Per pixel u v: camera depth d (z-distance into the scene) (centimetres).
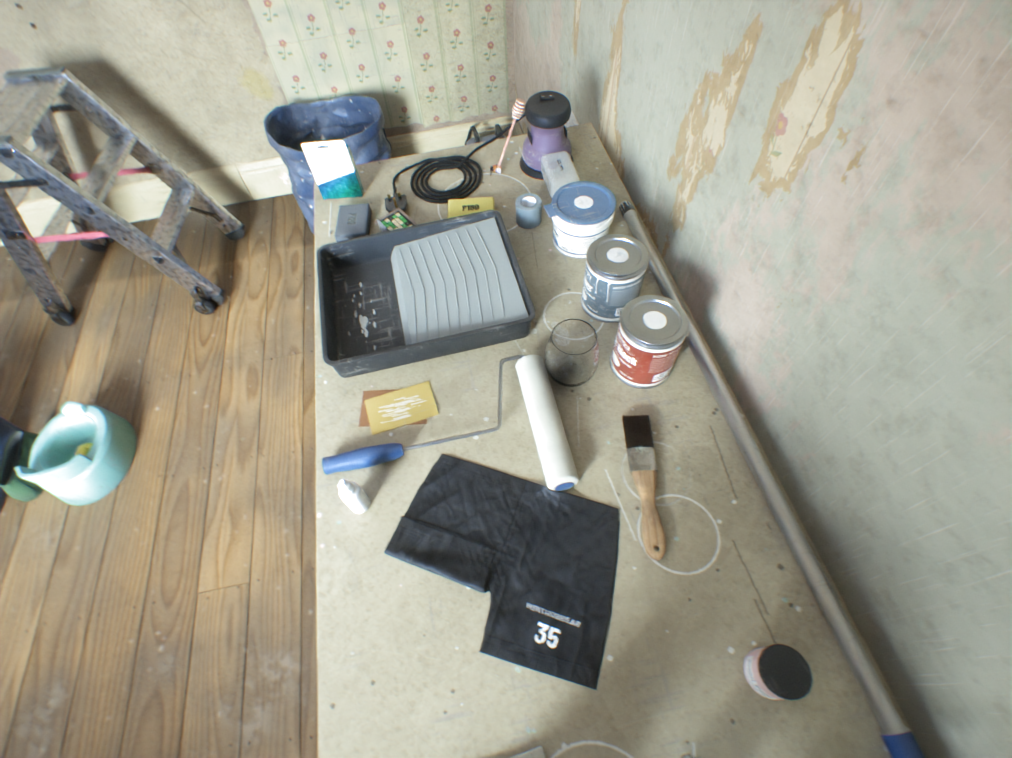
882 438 60.3
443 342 90.0
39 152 188.6
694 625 68.1
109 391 193.7
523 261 105.8
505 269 97.9
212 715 134.8
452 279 98.9
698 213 92.1
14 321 216.8
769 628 67.3
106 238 235.5
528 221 109.0
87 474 162.6
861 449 64.0
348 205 115.5
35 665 144.2
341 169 114.3
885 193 53.5
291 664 139.9
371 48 206.2
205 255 230.5
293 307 210.0
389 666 68.0
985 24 41.4
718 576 71.1
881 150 53.0
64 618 150.5
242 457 174.8
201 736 132.4
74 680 141.5
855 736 60.7
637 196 117.9
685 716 62.9
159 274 226.0
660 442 82.3
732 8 71.9
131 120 211.5
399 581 73.7
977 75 42.7
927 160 48.4
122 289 222.6
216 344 202.3
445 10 200.1
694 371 88.9
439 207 116.7
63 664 143.9
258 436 178.9
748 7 68.6
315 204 120.4
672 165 98.3
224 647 143.4
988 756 54.6
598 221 97.0
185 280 199.7
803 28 60.0
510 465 82.0
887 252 54.7
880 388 59.2
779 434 80.8
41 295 203.2
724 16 74.0
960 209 46.2
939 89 46.0
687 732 62.0
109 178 177.0
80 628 148.7
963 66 43.7
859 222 57.5
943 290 49.3
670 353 79.8
